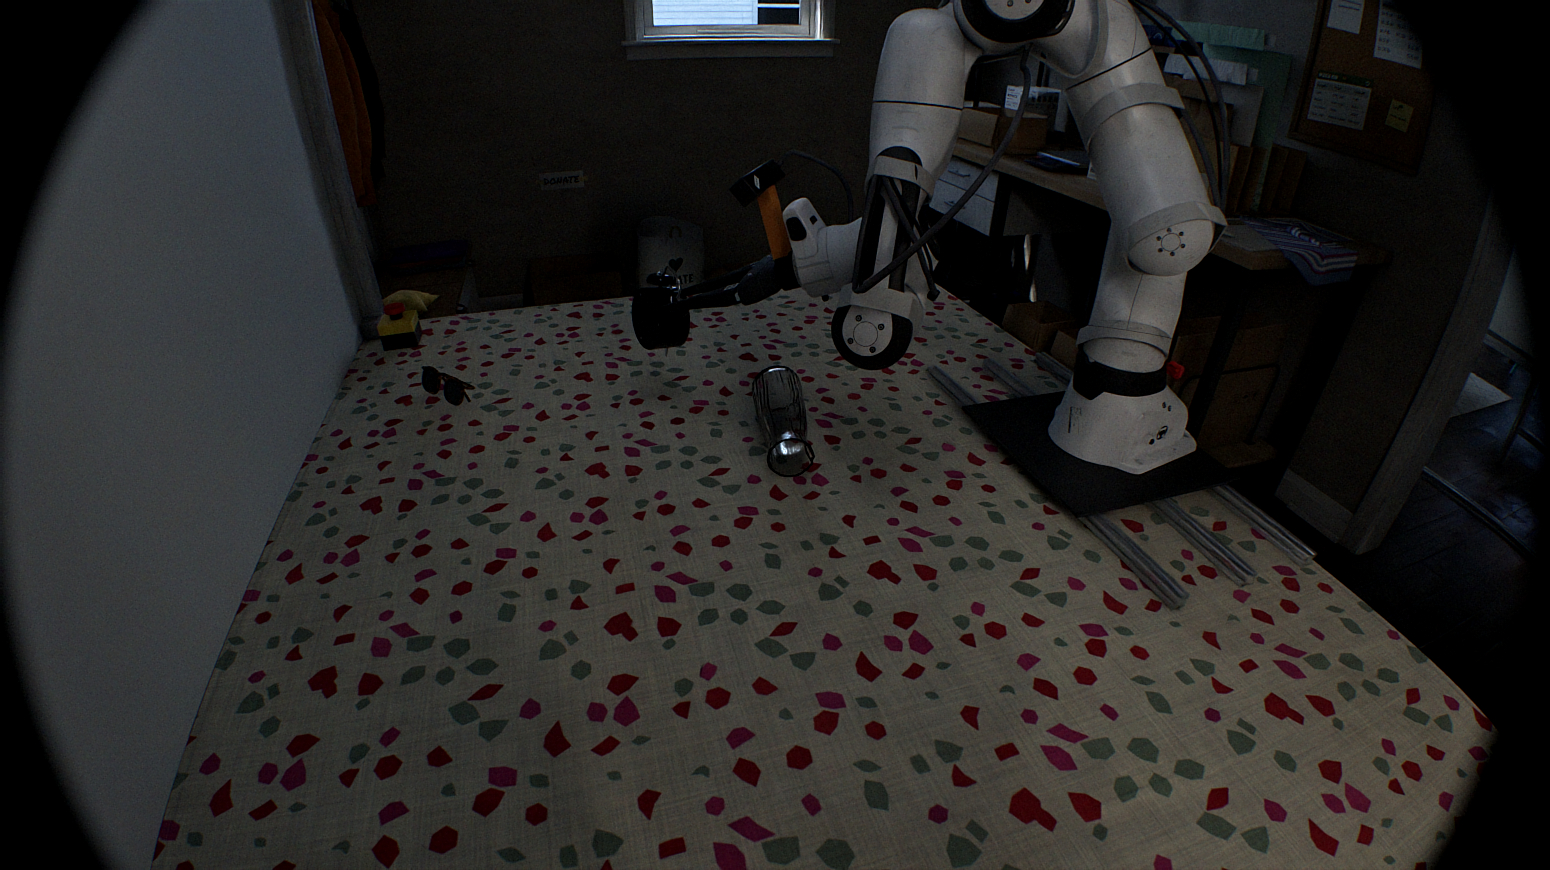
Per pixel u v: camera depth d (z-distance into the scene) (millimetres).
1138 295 846
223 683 643
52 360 467
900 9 3239
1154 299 840
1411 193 1619
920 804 562
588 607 750
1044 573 799
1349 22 1638
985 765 592
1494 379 3122
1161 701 643
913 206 770
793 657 694
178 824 512
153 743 529
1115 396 901
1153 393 897
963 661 690
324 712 623
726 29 3144
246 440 814
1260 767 576
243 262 856
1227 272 2292
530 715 632
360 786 562
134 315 598
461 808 551
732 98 3262
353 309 1317
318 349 1104
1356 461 1937
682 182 3416
